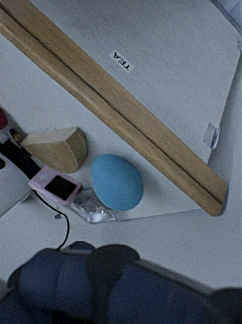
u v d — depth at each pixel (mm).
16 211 710
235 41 525
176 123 265
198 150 267
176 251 221
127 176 203
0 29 160
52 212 767
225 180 236
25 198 692
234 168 238
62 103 217
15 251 665
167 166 186
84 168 314
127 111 187
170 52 330
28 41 161
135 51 282
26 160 401
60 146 230
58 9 237
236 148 263
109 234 421
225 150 282
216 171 264
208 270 172
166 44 334
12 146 392
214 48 433
